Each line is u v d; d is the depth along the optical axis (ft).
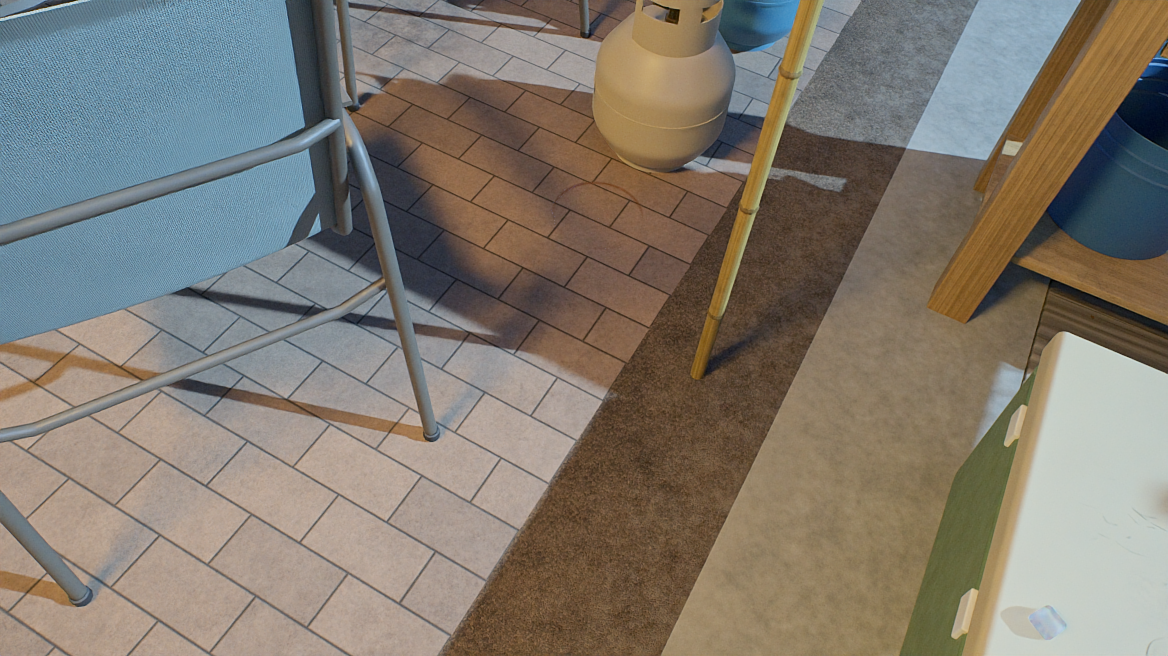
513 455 5.059
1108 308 6.120
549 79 7.204
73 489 4.737
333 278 5.755
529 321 5.662
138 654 4.253
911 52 7.826
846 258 6.221
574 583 4.625
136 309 5.485
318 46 2.932
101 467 4.825
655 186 6.524
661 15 5.995
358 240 5.974
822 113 7.204
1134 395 4.042
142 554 4.549
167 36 2.581
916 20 8.144
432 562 4.636
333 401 5.188
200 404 5.109
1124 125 5.033
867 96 7.388
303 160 3.532
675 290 5.918
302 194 3.746
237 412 5.095
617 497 4.947
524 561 4.677
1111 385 4.067
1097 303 6.141
